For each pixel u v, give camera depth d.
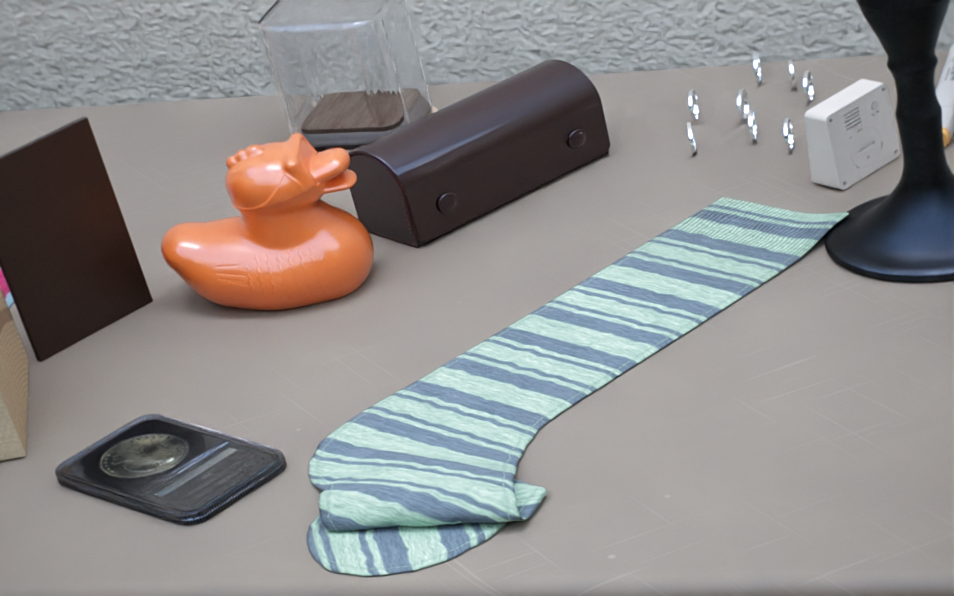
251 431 1.129
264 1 1.536
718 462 1.047
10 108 1.616
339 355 1.180
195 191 1.373
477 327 1.184
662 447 1.064
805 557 0.976
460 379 1.138
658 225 1.250
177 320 1.238
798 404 1.078
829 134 1.234
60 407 1.177
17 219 1.186
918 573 0.957
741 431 1.066
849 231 1.196
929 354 1.099
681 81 1.405
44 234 1.200
